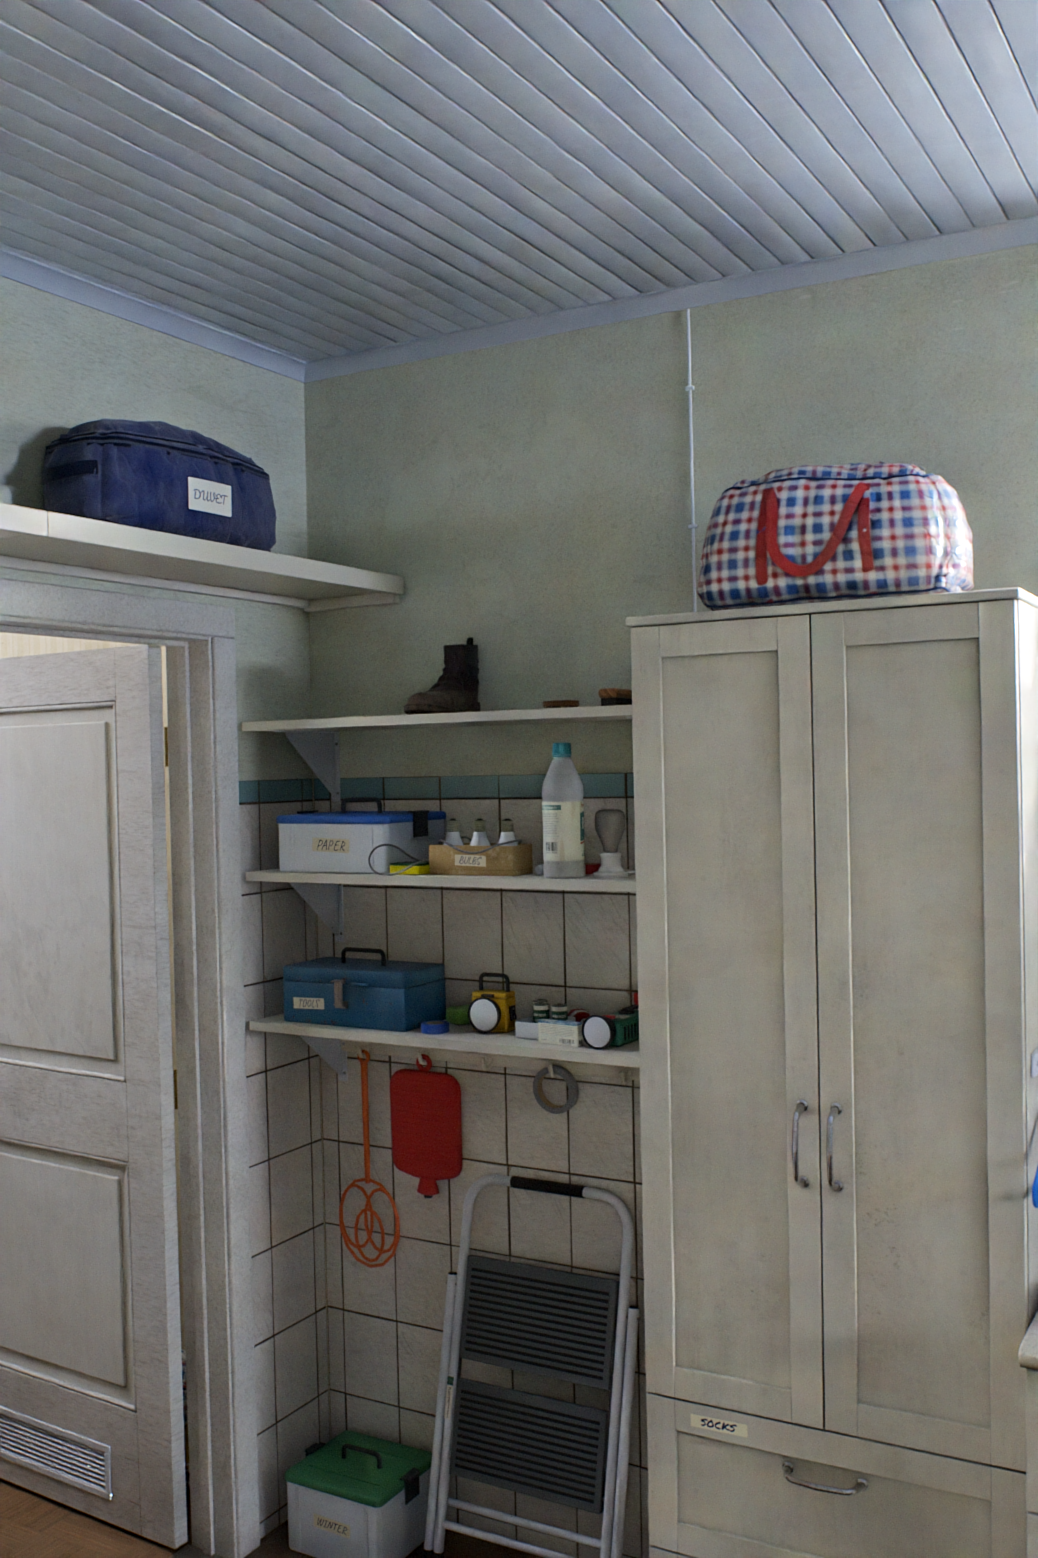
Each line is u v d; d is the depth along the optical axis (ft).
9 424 8.556
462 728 10.413
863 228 8.382
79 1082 10.673
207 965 10.135
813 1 5.827
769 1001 7.750
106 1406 10.603
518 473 10.130
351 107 6.695
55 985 10.829
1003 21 6.006
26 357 8.676
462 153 7.237
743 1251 7.856
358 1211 10.983
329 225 8.166
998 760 7.091
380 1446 10.657
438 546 10.481
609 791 9.823
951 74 6.481
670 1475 8.078
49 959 10.860
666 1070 8.038
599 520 9.818
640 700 8.069
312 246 8.489
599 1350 9.626
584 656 9.898
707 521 9.418
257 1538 10.315
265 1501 10.474
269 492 9.523
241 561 9.024
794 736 7.620
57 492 8.344
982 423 8.520
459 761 10.432
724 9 5.882
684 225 8.281
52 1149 10.868
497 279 9.152
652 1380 8.123
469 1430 9.979
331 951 11.057
